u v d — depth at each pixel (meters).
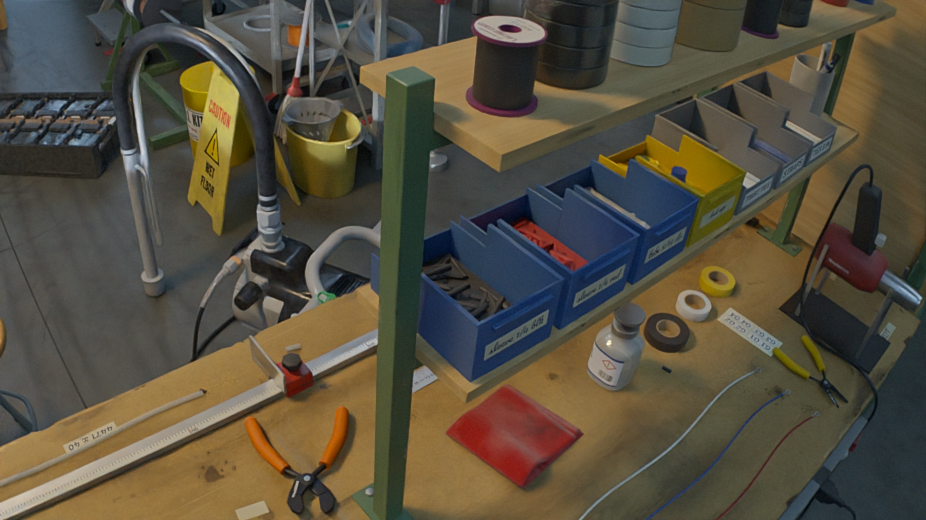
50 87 3.750
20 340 2.269
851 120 1.304
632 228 0.779
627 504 0.929
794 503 0.944
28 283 2.495
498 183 3.127
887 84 1.206
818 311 1.237
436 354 0.717
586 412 1.059
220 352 1.124
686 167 0.950
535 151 0.551
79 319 2.371
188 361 2.260
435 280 0.783
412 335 0.708
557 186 0.906
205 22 3.811
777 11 0.765
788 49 0.769
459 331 0.673
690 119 1.048
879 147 1.268
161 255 2.661
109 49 4.149
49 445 0.953
